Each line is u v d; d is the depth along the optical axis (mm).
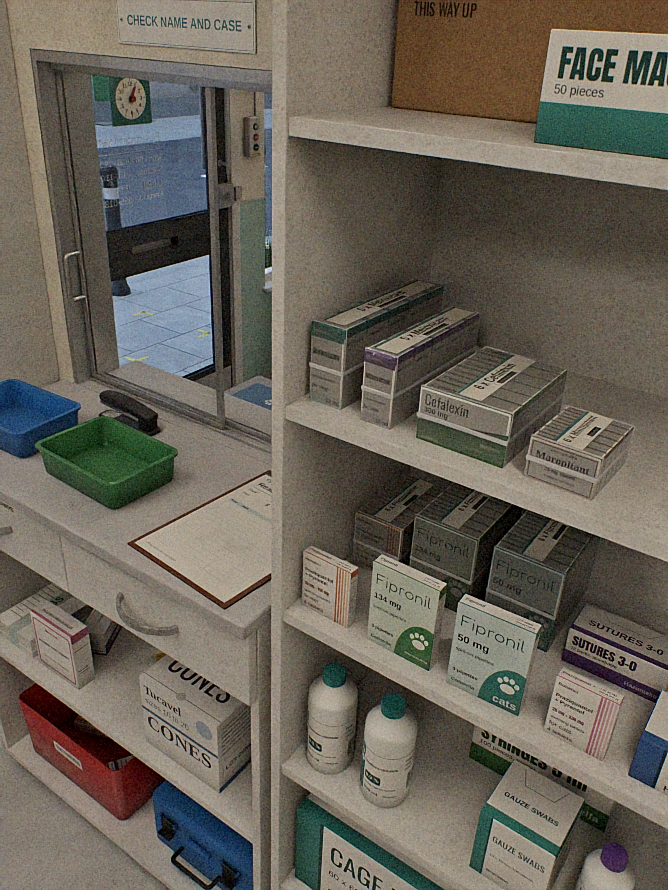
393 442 836
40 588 1878
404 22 822
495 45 777
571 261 976
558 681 854
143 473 1324
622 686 957
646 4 688
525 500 760
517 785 1055
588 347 1005
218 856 1610
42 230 1607
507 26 763
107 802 1792
